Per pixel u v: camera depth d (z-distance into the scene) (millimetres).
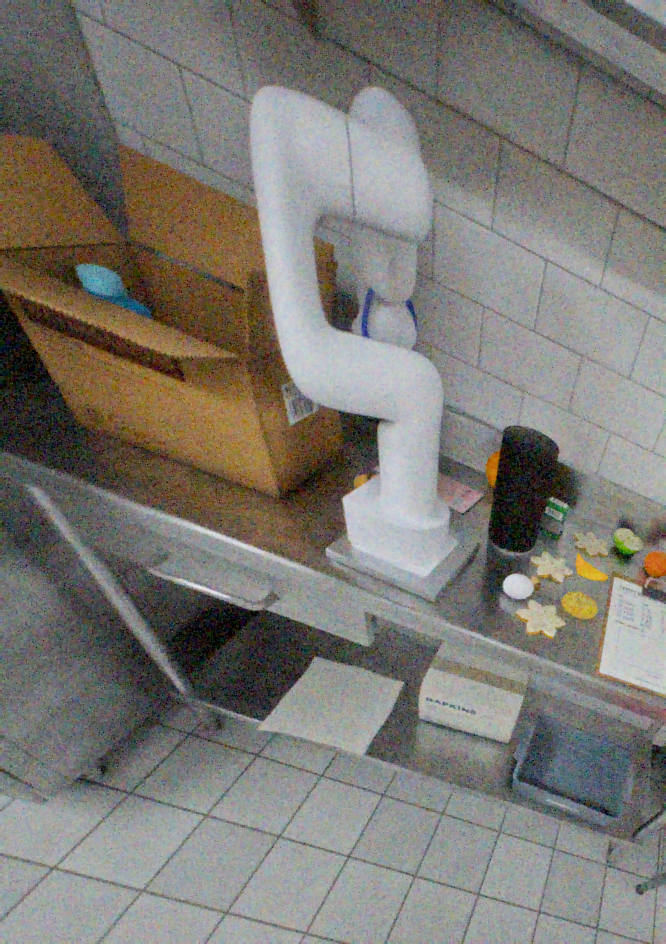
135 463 638
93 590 889
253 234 628
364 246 567
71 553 826
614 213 649
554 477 947
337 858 1186
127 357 562
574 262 698
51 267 557
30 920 923
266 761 1272
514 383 844
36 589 793
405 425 534
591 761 1406
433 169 649
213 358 508
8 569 743
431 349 826
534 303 746
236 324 692
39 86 590
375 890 1172
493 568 778
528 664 698
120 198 711
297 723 1156
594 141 601
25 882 955
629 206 641
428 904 1195
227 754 1247
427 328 802
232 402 588
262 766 1260
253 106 400
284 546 641
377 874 1196
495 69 571
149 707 1124
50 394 662
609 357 784
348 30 569
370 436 899
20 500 726
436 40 562
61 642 865
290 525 670
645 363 781
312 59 592
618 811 1236
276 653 1257
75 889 975
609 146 602
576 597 792
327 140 418
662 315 727
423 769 1201
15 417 613
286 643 1288
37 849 993
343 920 1109
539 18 536
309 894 1117
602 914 1340
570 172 626
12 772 864
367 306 654
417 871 1235
